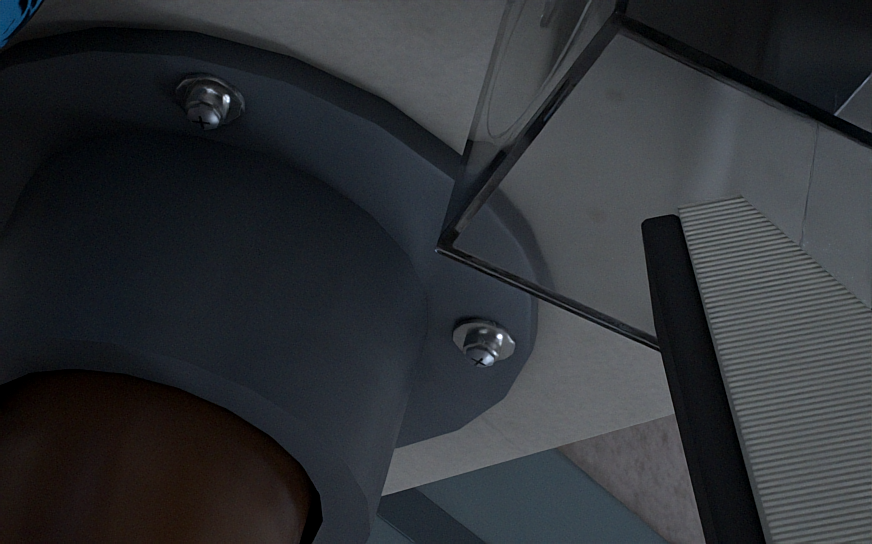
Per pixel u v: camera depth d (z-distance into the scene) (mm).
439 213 494
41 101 495
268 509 473
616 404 556
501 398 553
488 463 595
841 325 95
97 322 460
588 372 547
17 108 499
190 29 474
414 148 479
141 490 453
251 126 484
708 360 96
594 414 563
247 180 486
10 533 448
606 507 850
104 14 477
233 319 465
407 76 470
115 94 486
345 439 475
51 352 465
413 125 481
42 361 469
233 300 468
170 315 461
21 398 478
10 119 503
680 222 104
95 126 498
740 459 92
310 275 481
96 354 461
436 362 545
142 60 474
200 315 462
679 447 939
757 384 92
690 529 928
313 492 501
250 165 489
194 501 457
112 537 445
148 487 454
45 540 444
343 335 482
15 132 507
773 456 88
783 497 86
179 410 466
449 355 541
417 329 517
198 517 456
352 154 484
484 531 789
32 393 477
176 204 479
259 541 468
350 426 478
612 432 904
